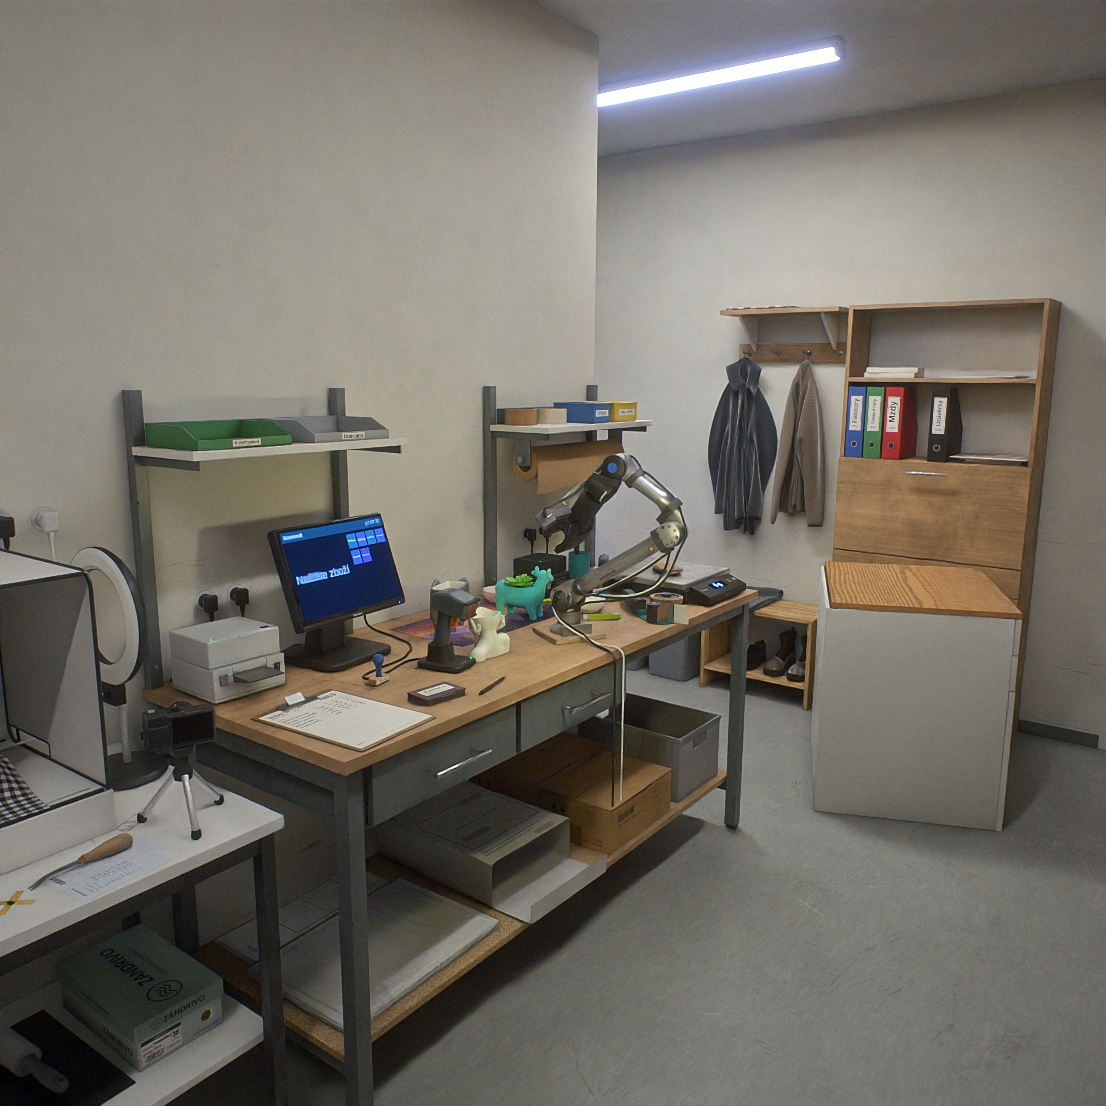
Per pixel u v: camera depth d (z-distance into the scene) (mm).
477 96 2799
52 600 1715
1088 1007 2373
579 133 3213
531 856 2718
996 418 4061
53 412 1927
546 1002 2379
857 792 3380
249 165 2220
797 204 4450
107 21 1922
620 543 5335
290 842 2560
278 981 1837
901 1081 2120
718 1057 2191
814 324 4486
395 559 2752
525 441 2933
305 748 1814
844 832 3272
